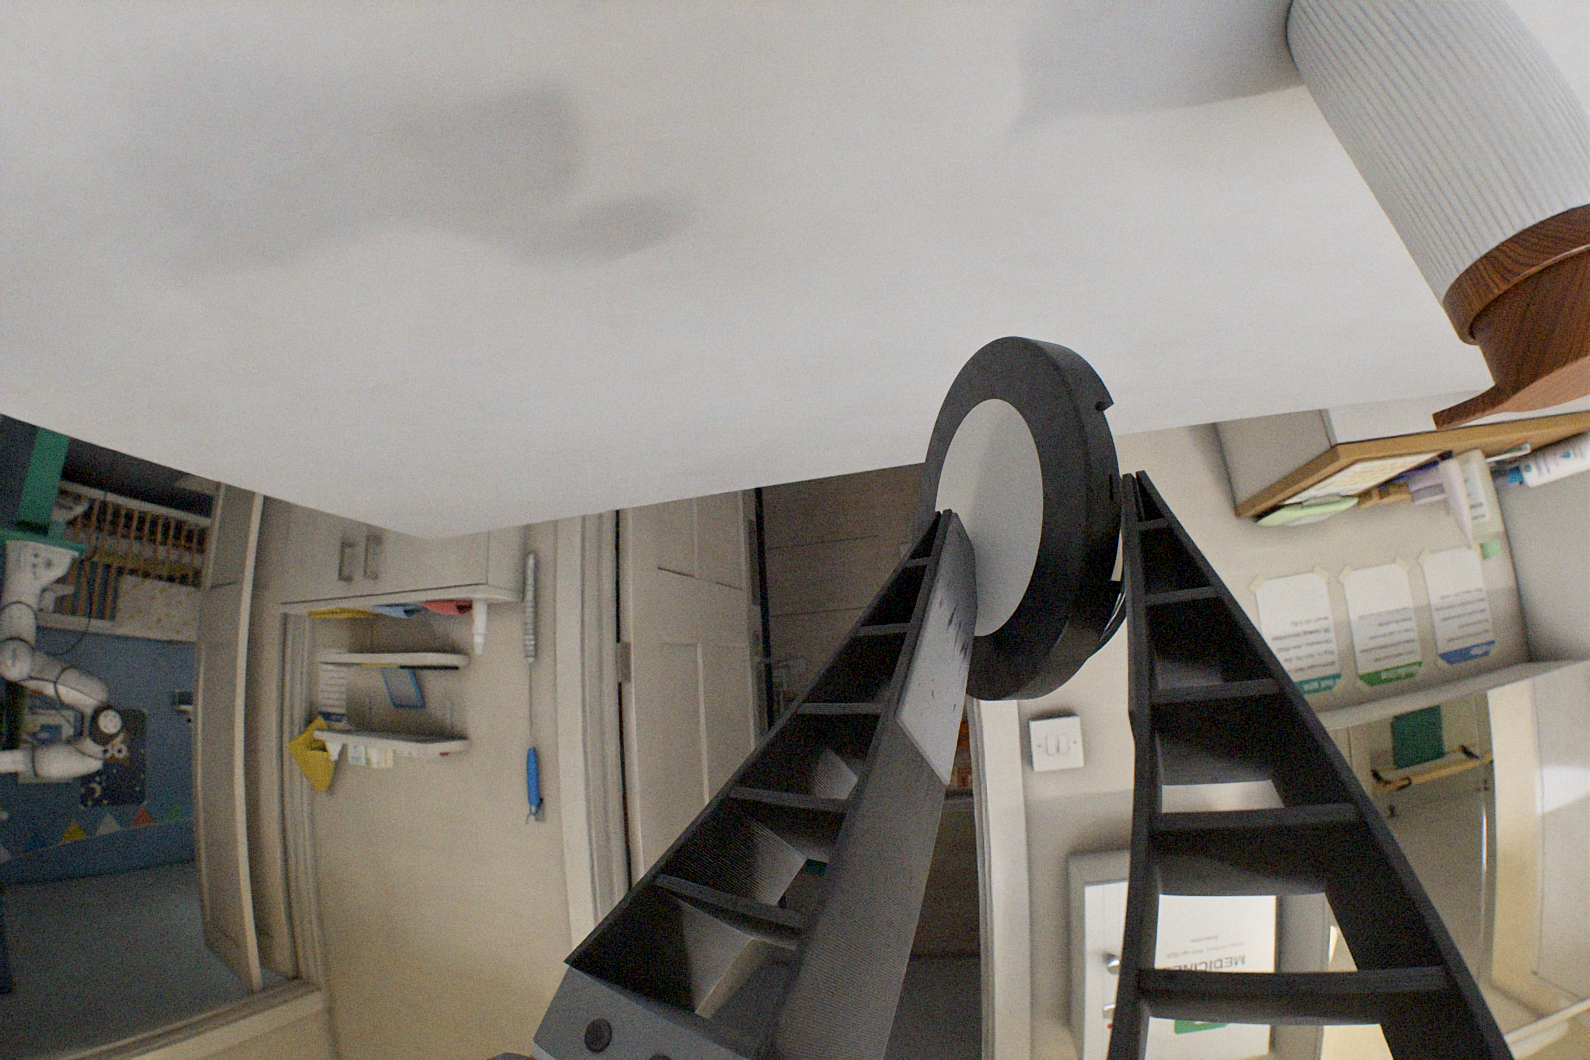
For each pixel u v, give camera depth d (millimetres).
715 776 1567
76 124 136
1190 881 57
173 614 2457
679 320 369
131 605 2225
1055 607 88
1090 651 89
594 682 1219
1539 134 78
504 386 429
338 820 1332
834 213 282
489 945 1124
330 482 587
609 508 770
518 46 174
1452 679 705
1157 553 85
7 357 249
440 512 733
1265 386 484
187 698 2872
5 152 128
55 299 221
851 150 241
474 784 1224
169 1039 778
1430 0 93
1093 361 442
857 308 368
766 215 281
